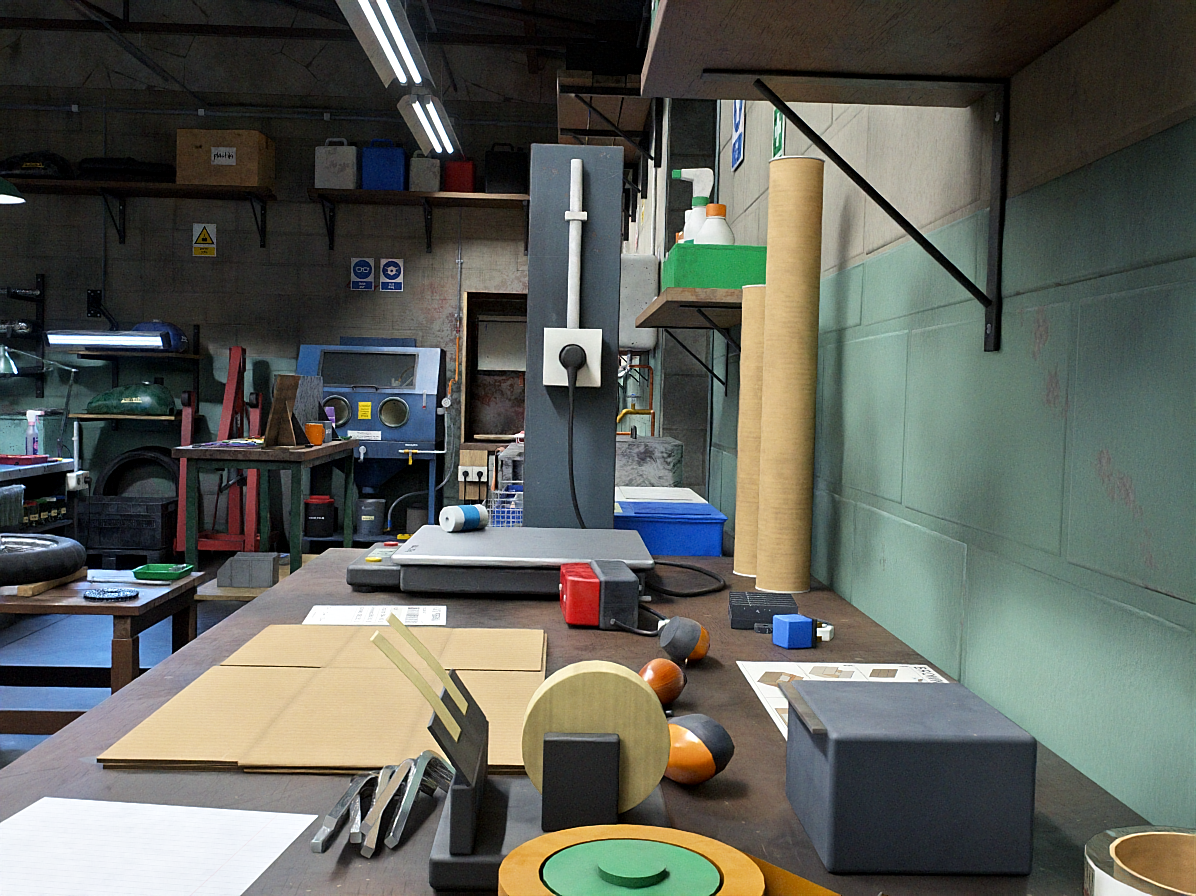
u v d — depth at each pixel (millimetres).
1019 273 947
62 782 729
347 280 7683
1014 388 956
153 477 7700
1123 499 764
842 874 619
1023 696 920
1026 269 933
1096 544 800
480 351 7696
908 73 969
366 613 1296
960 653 1068
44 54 7573
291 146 7632
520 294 7263
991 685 988
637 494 2253
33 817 669
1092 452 810
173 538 7194
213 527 7597
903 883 610
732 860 497
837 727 627
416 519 7396
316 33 6356
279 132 7625
